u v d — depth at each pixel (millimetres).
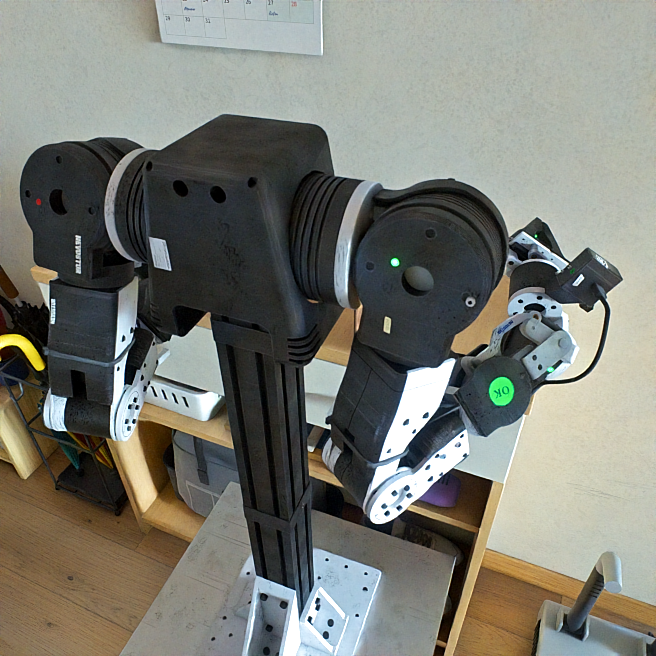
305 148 416
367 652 853
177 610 906
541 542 1338
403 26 808
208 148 403
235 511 1051
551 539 1318
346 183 408
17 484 1671
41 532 1544
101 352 524
